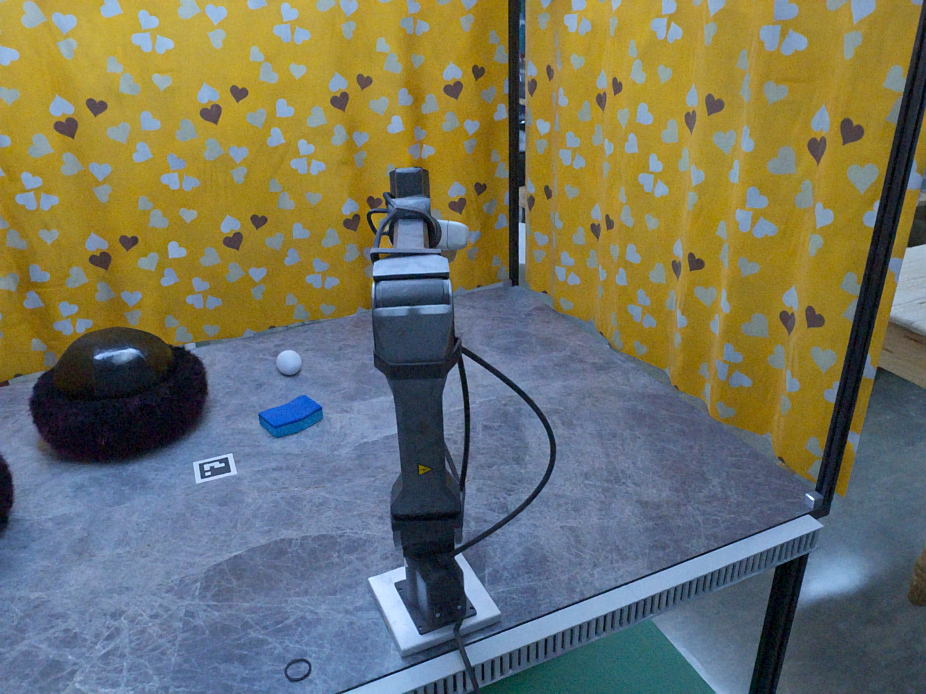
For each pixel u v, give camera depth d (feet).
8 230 4.811
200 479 4.053
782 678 5.872
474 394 4.781
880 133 3.106
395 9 5.189
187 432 4.484
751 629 6.321
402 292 2.482
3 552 3.570
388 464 4.124
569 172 5.377
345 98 5.292
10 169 4.642
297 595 3.265
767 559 3.496
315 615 3.158
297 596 3.259
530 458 4.131
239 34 4.863
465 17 5.406
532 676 5.087
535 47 5.467
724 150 3.992
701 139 4.083
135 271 5.157
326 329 5.742
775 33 3.471
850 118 3.210
